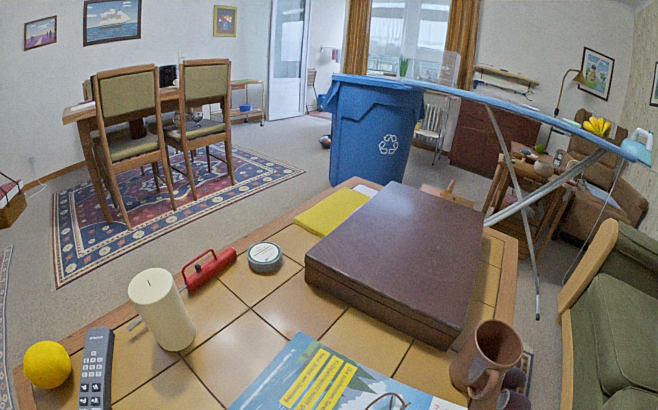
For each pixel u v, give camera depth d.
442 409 0.265
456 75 2.395
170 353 0.309
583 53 1.608
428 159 2.941
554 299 1.063
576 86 1.829
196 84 1.359
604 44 1.387
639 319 0.403
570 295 0.822
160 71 1.629
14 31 0.825
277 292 0.450
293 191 1.934
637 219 1.033
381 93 1.456
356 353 0.354
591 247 0.780
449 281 0.404
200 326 0.363
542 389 0.641
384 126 1.579
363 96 1.496
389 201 0.639
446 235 0.525
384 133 1.604
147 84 1.096
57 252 1.011
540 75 2.066
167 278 0.297
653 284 0.498
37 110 1.439
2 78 0.931
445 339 0.342
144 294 0.267
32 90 1.307
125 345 0.296
